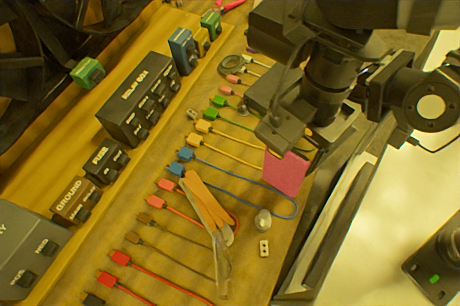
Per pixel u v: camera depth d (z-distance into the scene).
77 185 0.484
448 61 0.318
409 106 0.326
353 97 0.469
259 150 0.589
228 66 0.704
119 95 0.536
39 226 0.419
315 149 0.588
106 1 0.545
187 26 0.761
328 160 1.554
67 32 0.524
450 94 0.290
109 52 0.693
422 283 0.425
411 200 0.499
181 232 0.510
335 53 0.273
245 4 0.823
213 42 0.729
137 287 0.467
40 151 0.581
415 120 0.320
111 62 0.701
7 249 0.396
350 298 0.426
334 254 0.483
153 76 0.558
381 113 0.429
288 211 0.526
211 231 0.496
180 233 0.509
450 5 0.183
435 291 0.420
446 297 0.416
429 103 0.306
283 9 0.282
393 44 1.987
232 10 0.811
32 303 0.447
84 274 0.478
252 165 0.568
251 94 0.614
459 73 0.325
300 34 0.260
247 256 0.489
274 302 1.030
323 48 0.271
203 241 0.502
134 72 0.564
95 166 0.501
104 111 0.519
